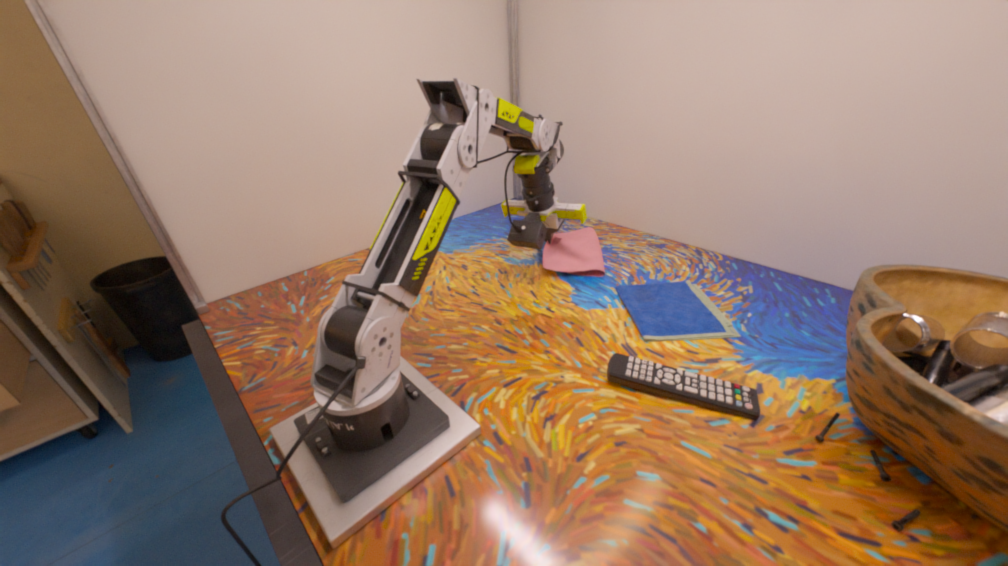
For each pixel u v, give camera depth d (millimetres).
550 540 385
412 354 636
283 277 883
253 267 833
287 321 731
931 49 569
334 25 780
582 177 1100
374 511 406
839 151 686
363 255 968
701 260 880
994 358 439
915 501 405
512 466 456
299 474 439
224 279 803
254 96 731
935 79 577
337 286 838
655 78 858
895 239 678
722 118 795
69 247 1731
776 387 546
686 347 626
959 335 433
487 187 1214
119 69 603
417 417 484
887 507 400
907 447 400
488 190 1221
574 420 510
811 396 530
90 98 581
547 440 485
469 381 578
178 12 625
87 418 1438
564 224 1095
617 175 1018
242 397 567
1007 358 425
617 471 446
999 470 308
